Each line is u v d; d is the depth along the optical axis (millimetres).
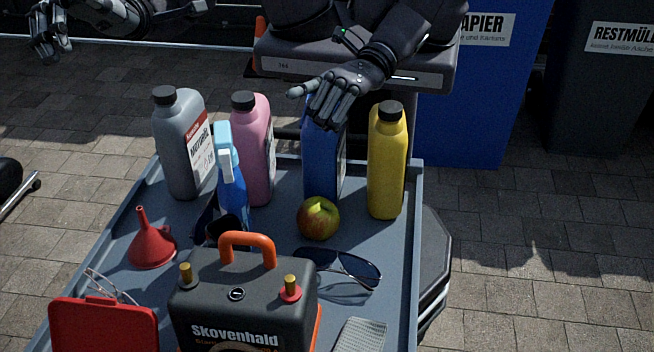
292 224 978
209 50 3411
